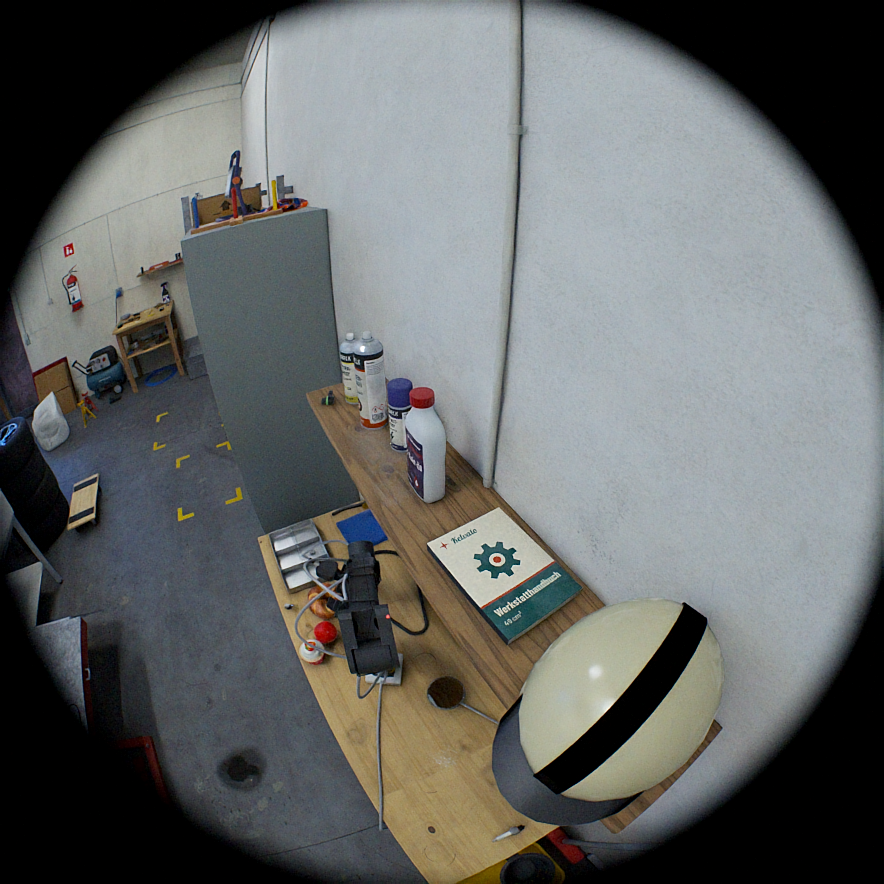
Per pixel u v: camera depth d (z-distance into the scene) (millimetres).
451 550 639
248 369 1342
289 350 1391
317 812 1099
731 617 359
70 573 1852
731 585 356
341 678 895
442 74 477
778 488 287
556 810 265
